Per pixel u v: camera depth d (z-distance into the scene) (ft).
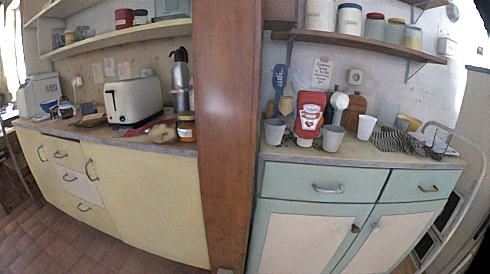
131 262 2.795
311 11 1.892
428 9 1.631
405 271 2.154
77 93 3.576
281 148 1.667
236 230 1.662
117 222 2.587
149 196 2.084
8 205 2.907
